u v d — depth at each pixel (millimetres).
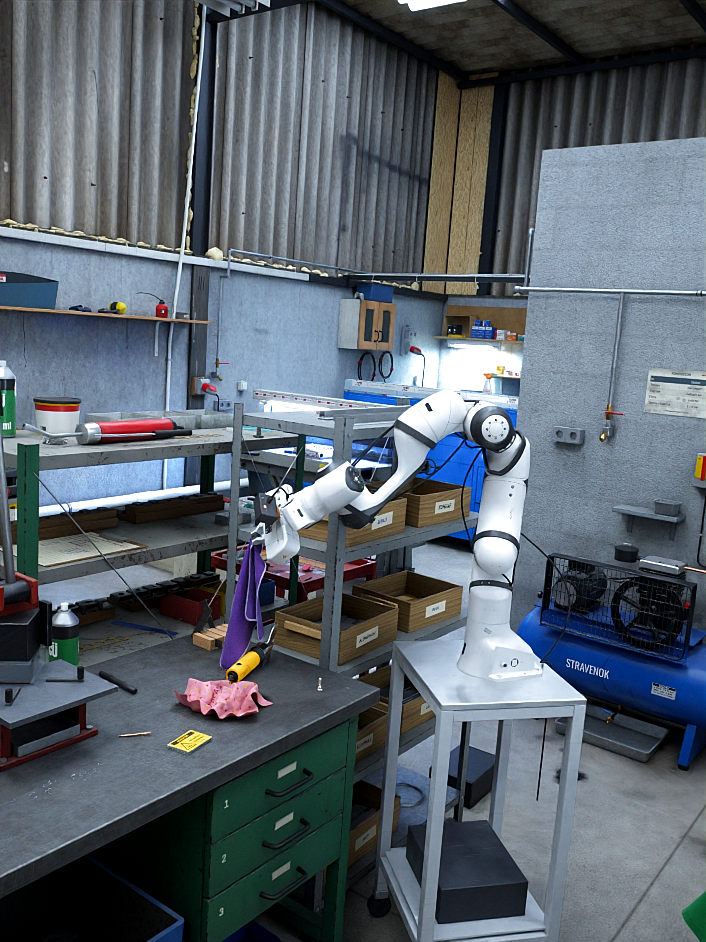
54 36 5327
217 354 6653
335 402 5722
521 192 8688
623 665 3713
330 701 2010
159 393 6318
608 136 8092
